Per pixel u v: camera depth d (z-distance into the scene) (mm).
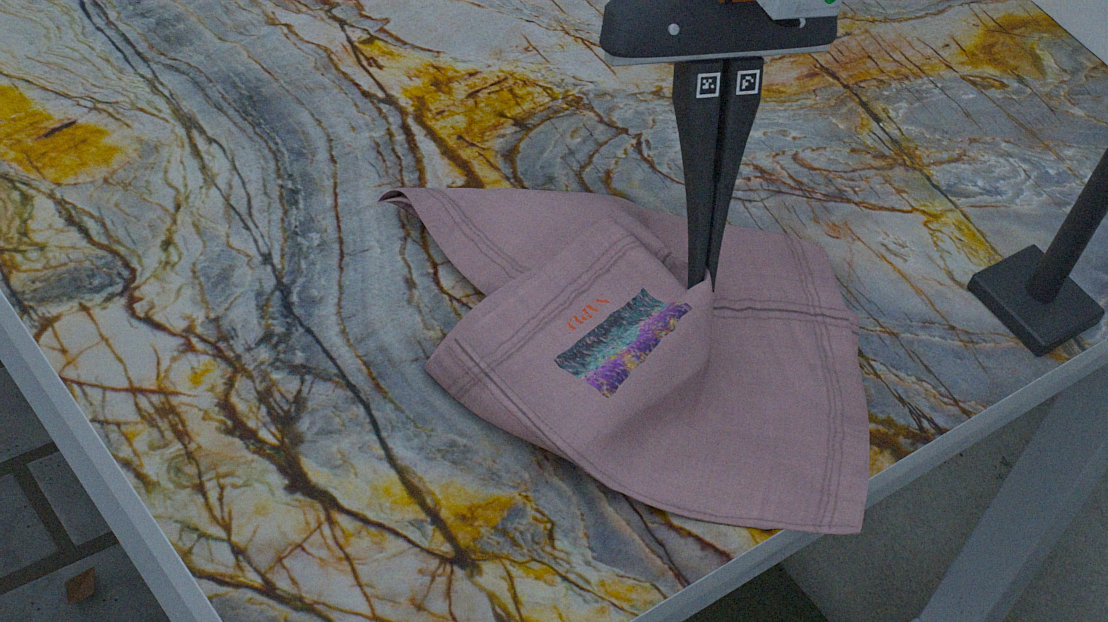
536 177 1073
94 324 905
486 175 1062
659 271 970
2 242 926
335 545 851
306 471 877
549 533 891
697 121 935
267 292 951
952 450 1089
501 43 1155
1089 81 1316
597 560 887
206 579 820
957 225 1153
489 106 1108
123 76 1037
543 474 916
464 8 1170
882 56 1265
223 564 828
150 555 873
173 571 833
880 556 1698
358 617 827
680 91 936
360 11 1139
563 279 966
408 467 895
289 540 846
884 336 1060
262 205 995
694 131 937
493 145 1083
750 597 1766
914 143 1203
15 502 1617
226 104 1044
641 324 953
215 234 970
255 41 1090
